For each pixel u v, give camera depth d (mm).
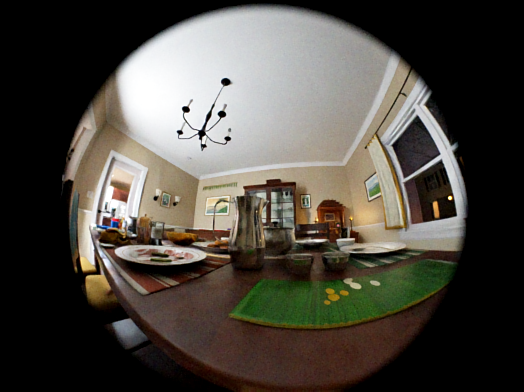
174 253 336
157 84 782
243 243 297
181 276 188
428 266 88
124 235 340
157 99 1012
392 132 956
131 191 1687
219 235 2769
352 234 2056
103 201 1063
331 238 2150
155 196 2259
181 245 600
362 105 1167
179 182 3040
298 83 1093
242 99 1376
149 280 132
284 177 3194
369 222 1873
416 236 733
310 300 130
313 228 1434
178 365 216
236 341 65
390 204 1151
